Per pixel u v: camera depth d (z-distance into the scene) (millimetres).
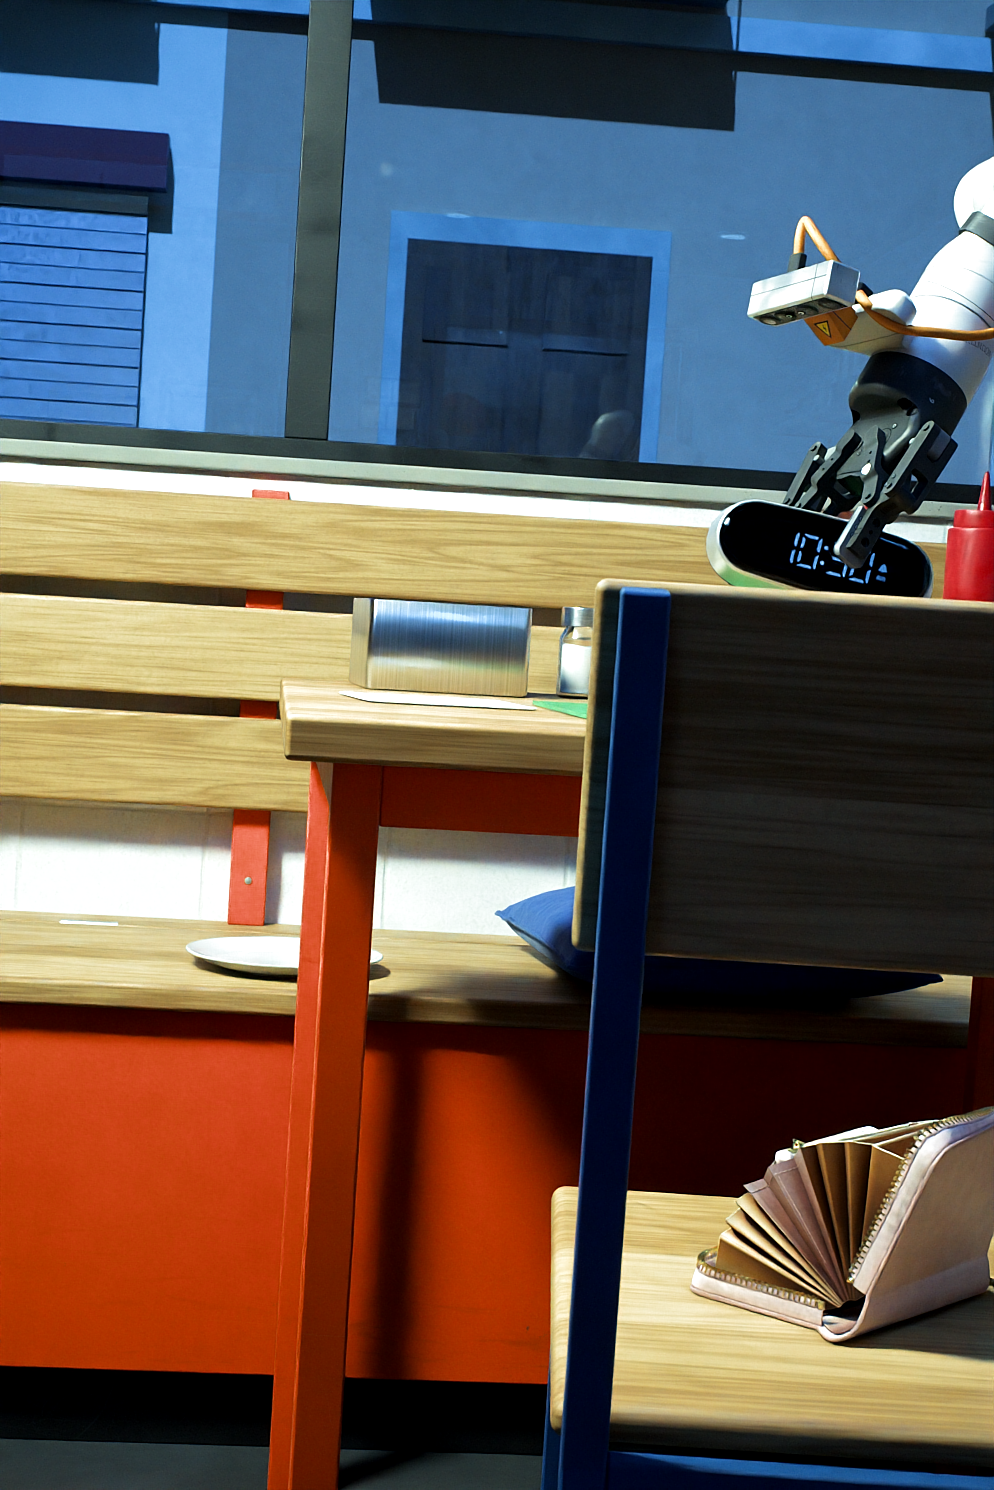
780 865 965
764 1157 2180
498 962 2368
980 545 1838
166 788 2486
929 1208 1119
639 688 932
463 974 2274
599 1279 976
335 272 2648
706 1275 1184
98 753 2478
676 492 2553
